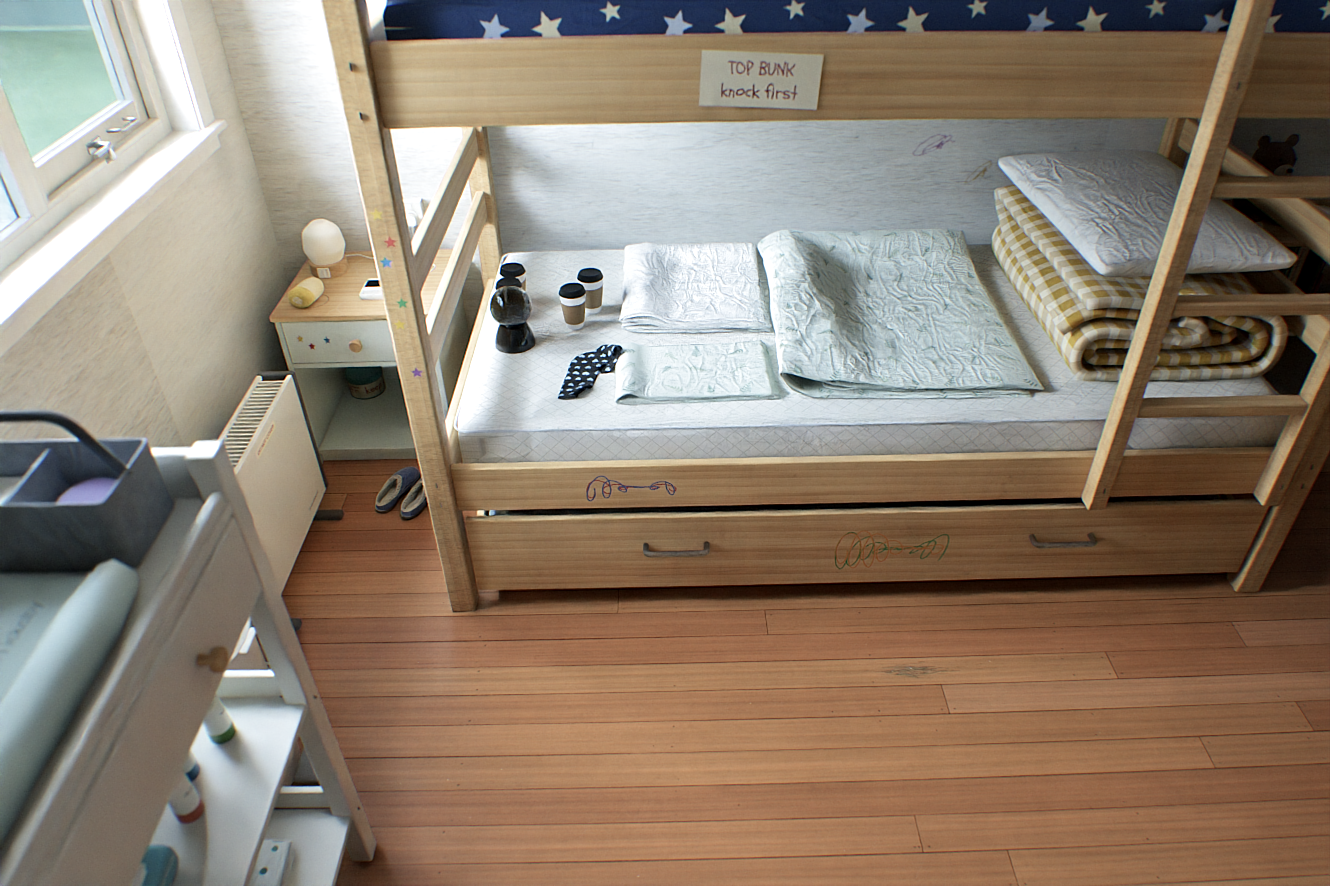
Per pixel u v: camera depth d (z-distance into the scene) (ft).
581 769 6.344
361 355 8.325
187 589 3.657
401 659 7.124
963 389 6.844
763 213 8.984
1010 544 7.221
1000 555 7.290
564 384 7.019
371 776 6.311
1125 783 6.187
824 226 9.075
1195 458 6.759
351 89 5.042
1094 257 6.521
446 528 6.964
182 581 3.633
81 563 3.657
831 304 7.514
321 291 8.257
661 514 7.007
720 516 6.996
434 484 6.709
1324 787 6.119
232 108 8.132
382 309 8.128
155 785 3.361
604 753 6.444
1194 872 5.678
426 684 6.932
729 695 6.824
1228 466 6.811
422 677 6.985
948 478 6.829
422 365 6.108
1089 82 5.135
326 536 8.241
